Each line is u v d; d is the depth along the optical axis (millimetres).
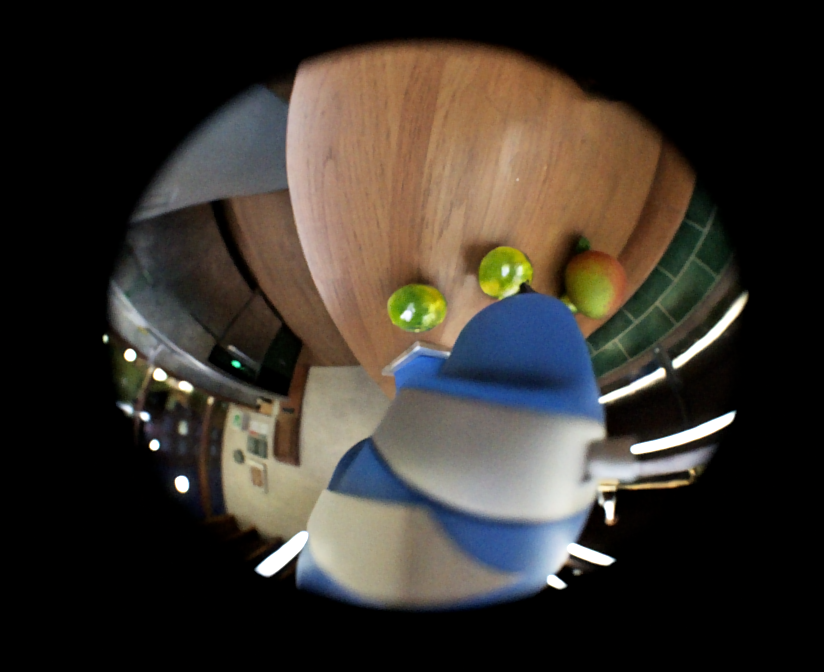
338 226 89
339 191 64
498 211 97
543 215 95
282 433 1049
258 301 747
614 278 74
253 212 309
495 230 114
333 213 78
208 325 269
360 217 89
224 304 396
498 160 53
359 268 130
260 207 315
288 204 403
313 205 66
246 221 322
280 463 719
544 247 131
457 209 95
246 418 921
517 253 101
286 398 928
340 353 1874
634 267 97
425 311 124
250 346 644
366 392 1983
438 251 130
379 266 133
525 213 96
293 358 1246
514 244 129
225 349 396
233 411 807
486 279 121
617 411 122
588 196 58
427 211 95
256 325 730
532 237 120
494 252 110
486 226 111
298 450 1006
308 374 1961
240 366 508
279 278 780
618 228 77
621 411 111
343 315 178
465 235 118
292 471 712
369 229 100
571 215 87
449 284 168
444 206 92
